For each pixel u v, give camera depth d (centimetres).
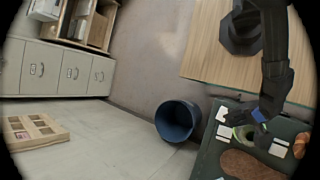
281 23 19.3
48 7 108.1
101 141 84.9
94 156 69.3
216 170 60.7
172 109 130.7
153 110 148.9
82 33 149.1
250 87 52.3
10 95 89.8
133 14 164.8
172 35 139.7
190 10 130.8
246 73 53.1
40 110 100.9
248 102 41.8
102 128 102.2
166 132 109.6
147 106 152.7
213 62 59.4
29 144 57.7
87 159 65.5
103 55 188.7
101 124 108.4
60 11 118.8
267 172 48.4
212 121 62.3
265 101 29.2
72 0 162.3
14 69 88.8
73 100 146.7
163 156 85.8
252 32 45.2
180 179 67.9
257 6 18.8
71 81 132.9
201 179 63.8
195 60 63.1
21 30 124.8
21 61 92.0
